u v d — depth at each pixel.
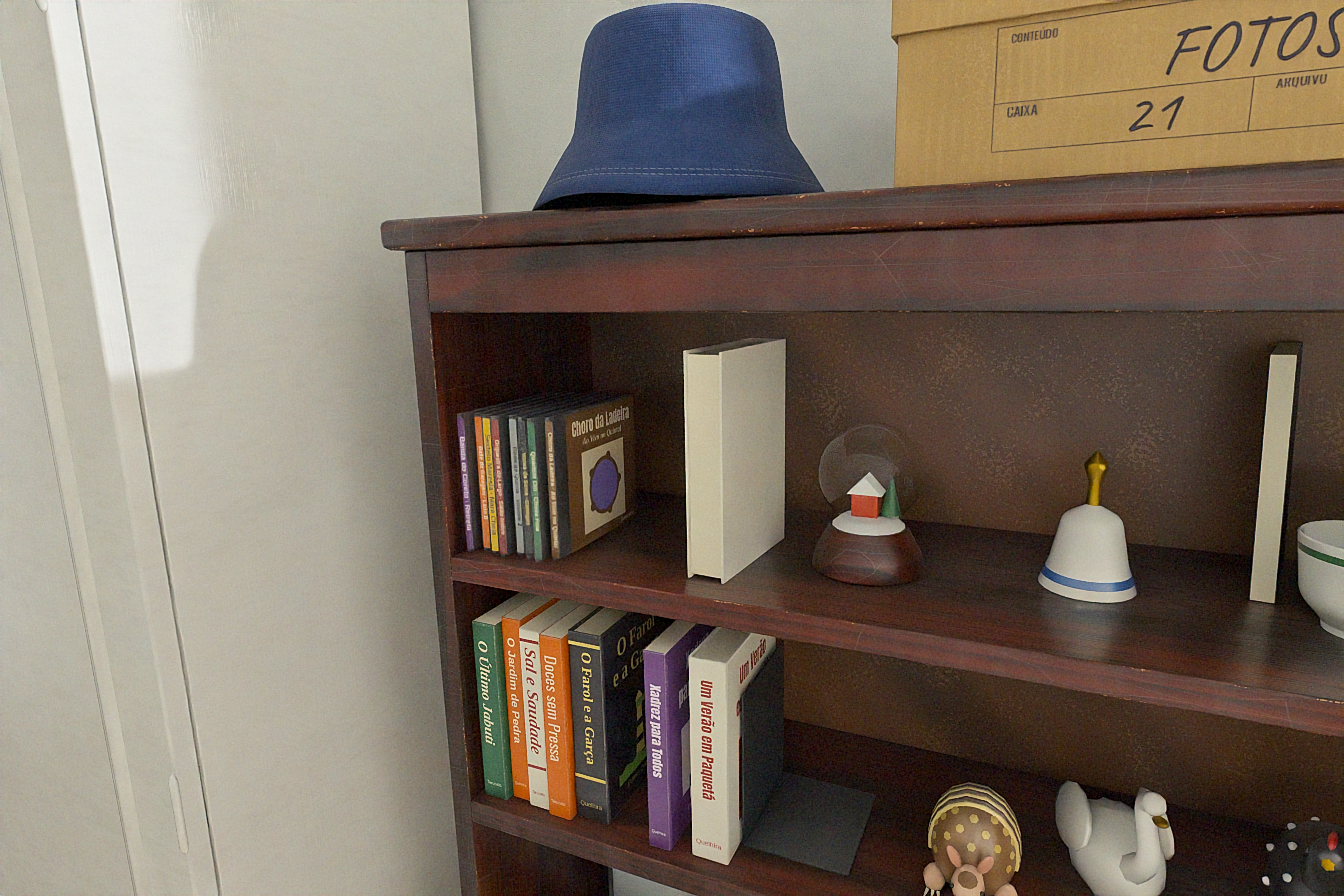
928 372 0.734
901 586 0.605
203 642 0.640
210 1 0.610
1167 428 0.662
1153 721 0.711
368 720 0.808
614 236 0.550
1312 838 0.566
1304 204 0.389
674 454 0.863
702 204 0.519
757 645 0.684
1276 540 0.551
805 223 0.492
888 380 0.751
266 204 0.665
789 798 0.731
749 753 0.670
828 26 0.740
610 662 0.685
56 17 0.520
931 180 0.470
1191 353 0.644
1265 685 0.452
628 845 0.678
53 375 0.588
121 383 0.572
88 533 0.613
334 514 0.751
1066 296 0.452
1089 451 0.690
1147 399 0.664
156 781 0.641
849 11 0.730
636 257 0.560
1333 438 0.616
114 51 0.551
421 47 0.812
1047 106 0.436
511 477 0.685
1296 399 0.579
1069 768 0.750
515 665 0.712
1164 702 0.471
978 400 0.720
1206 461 0.655
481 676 0.721
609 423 0.729
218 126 0.623
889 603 0.574
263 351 0.672
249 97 0.645
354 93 0.739
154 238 0.584
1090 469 0.576
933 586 0.604
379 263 0.780
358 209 0.753
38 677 0.690
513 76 0.889
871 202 0.473
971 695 0.776
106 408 0.572
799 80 0.760
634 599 0.617
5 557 0.674
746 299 0.532
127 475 0.580
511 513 0.689
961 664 0.519
